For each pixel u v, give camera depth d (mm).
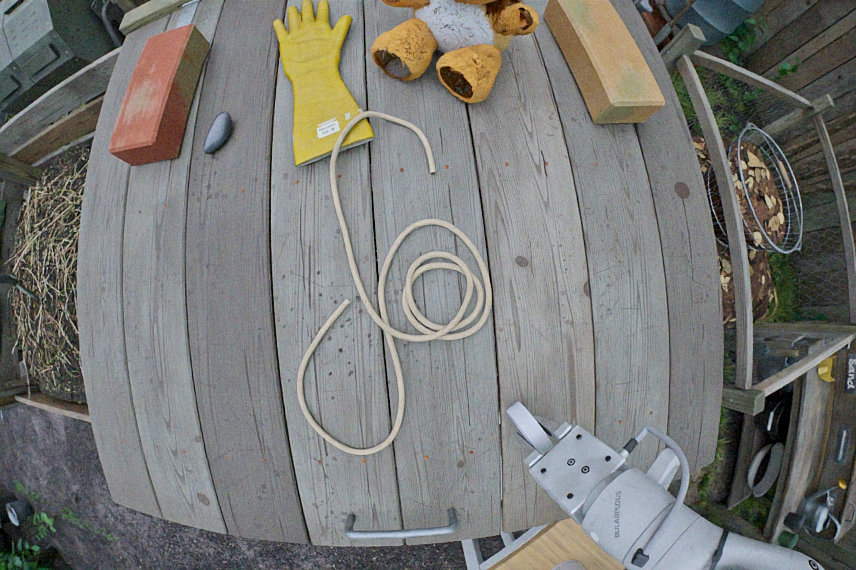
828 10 544
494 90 439
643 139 434
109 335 409
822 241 1012
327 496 393
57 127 681
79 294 414
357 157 429
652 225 423
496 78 440
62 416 1303
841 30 527
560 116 439
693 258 420
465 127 433
